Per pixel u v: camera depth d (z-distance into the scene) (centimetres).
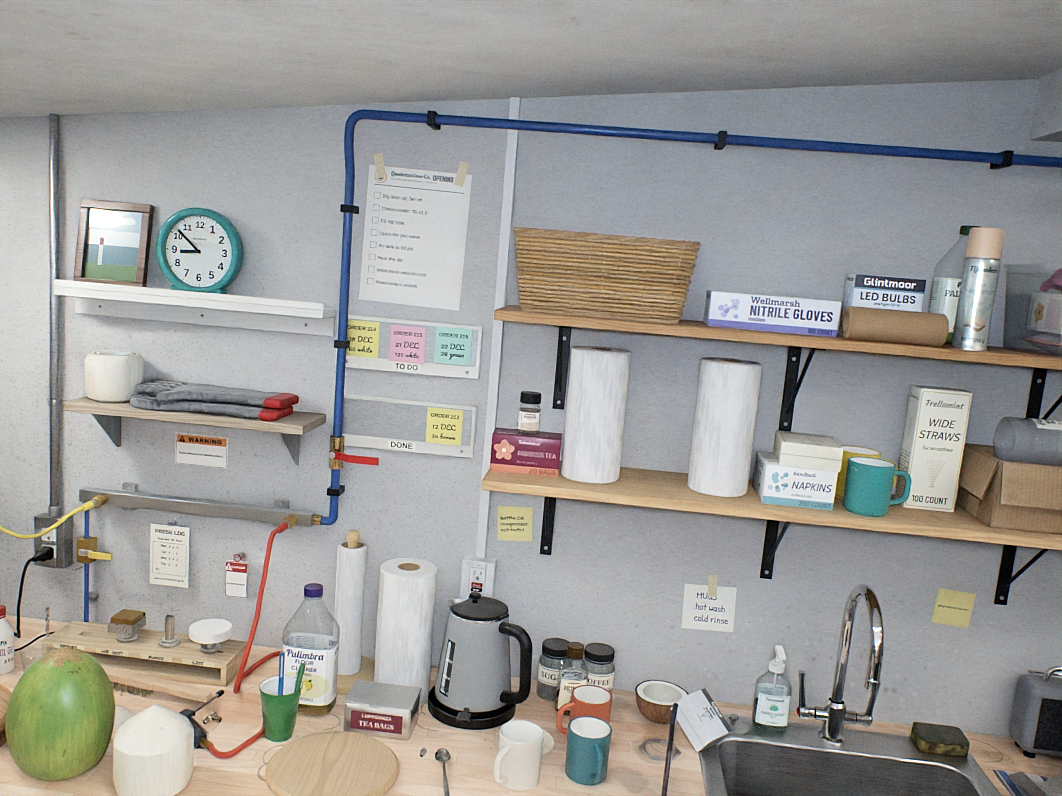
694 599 190.3
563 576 192.4
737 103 174.8
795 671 190.5
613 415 169.3
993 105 170.4
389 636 177.0
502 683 176.2
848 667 189.3
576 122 178.3
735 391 165.1
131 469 198.6
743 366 164.5
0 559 205.0
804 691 179.6
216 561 199.8
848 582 186.6
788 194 176.4
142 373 188.1
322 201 185.6
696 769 165.8
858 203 175.4
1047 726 177.3
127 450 198.0
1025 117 170.1
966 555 183.4
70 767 144.8
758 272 179.1
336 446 188.5
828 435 182.5
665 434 185.8
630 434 186.5
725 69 156.2
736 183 177.0
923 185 173.7
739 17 123.8
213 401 182.7
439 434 188.4
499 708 176.0
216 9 115.7
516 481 167.4
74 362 196.1
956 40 138.7
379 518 194.6
